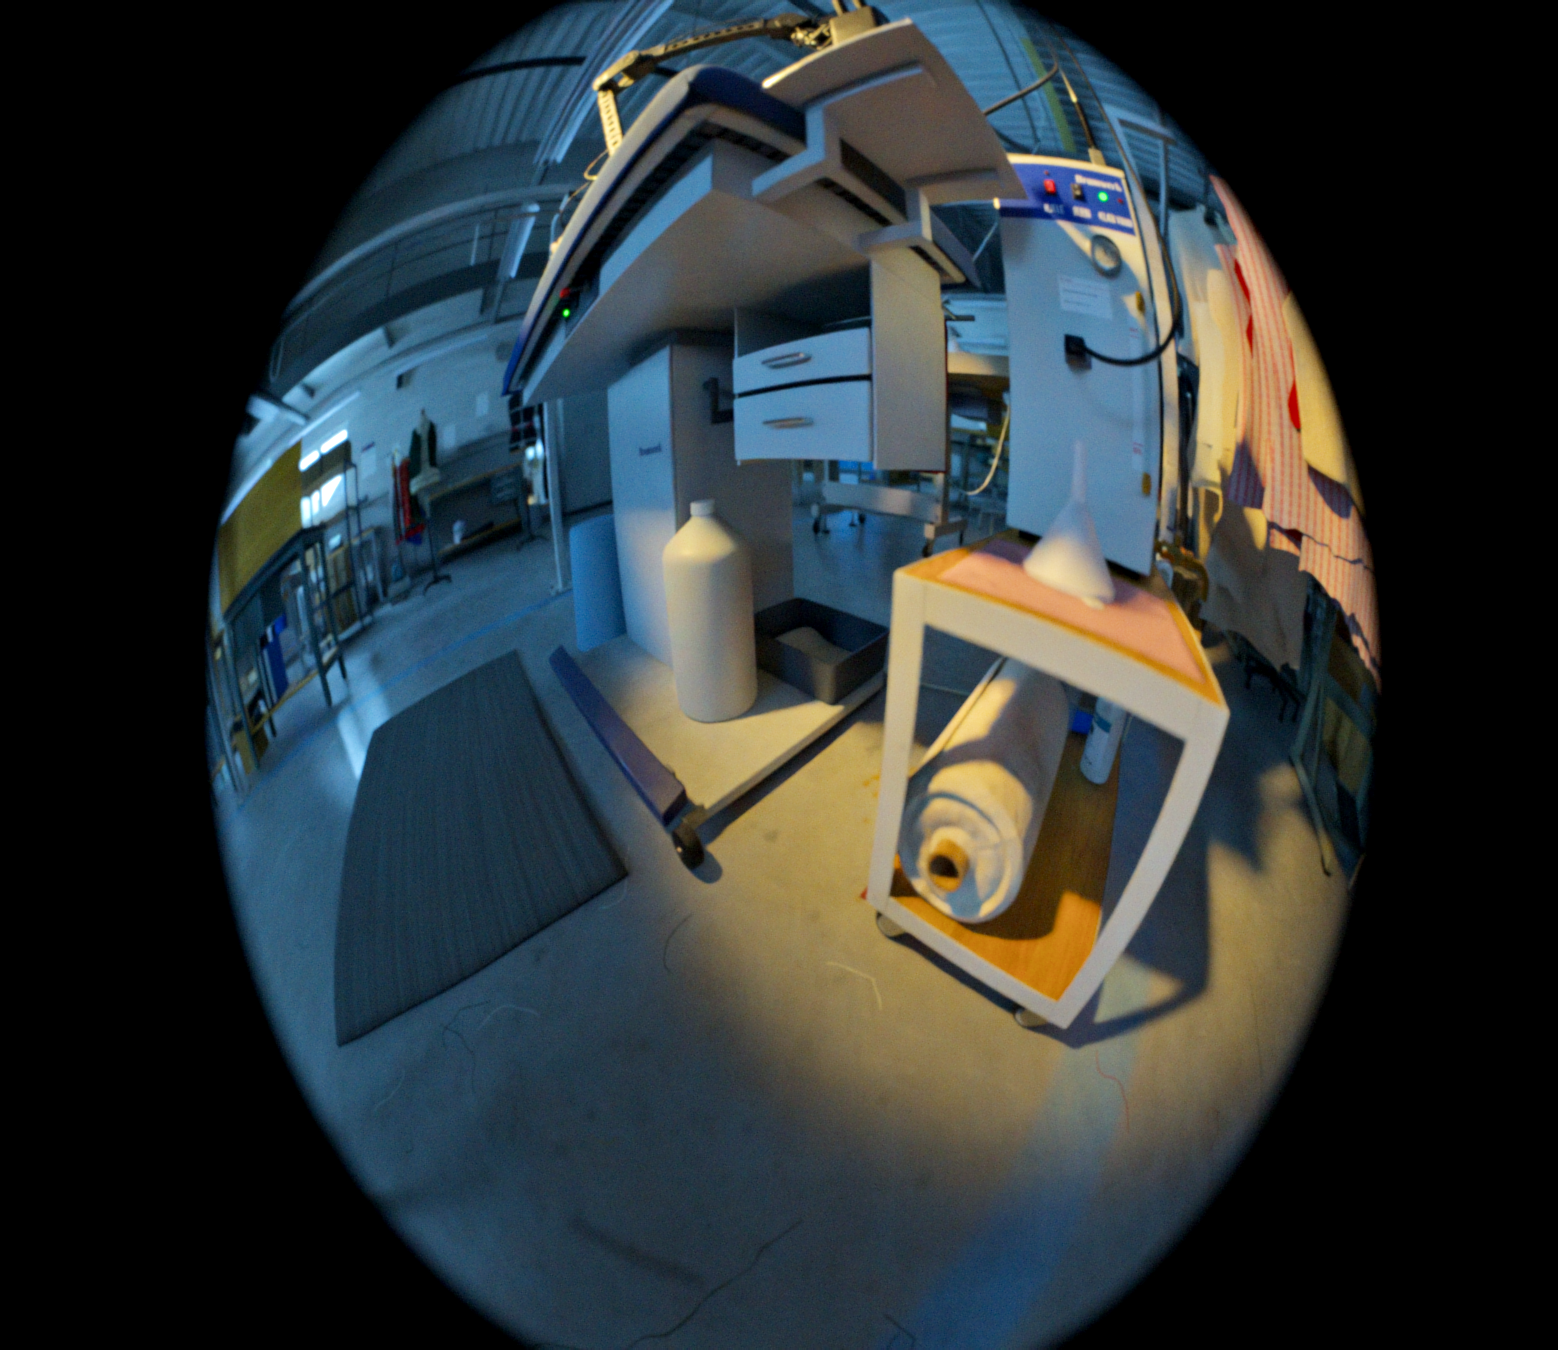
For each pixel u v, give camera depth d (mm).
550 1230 157
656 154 244
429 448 2391
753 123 221
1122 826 619
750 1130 327
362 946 322
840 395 590
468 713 1013
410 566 3881
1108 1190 140
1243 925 298
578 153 3053
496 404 4291
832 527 2965
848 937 544
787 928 560
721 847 687
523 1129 256
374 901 414
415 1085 209
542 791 764
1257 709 841
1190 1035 235
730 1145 310
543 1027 386
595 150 3238
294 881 282
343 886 391
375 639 1903
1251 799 519
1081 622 268
